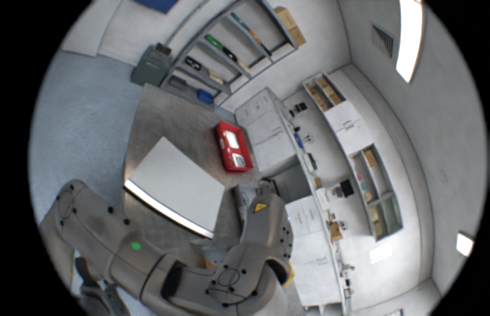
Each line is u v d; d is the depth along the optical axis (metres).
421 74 0.572
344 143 1.875
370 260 1.505
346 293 1.379
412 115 1.134
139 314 0.306
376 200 1.538
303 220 1.781
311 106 2.577
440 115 0.537
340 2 0.863
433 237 0.798
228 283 0.065
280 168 2.486
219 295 0.058
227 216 0.515
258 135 2.412
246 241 0.115
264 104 2.444
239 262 0.083
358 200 1.889
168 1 0.584
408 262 1.009
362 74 2.001
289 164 2.422
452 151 0.452
